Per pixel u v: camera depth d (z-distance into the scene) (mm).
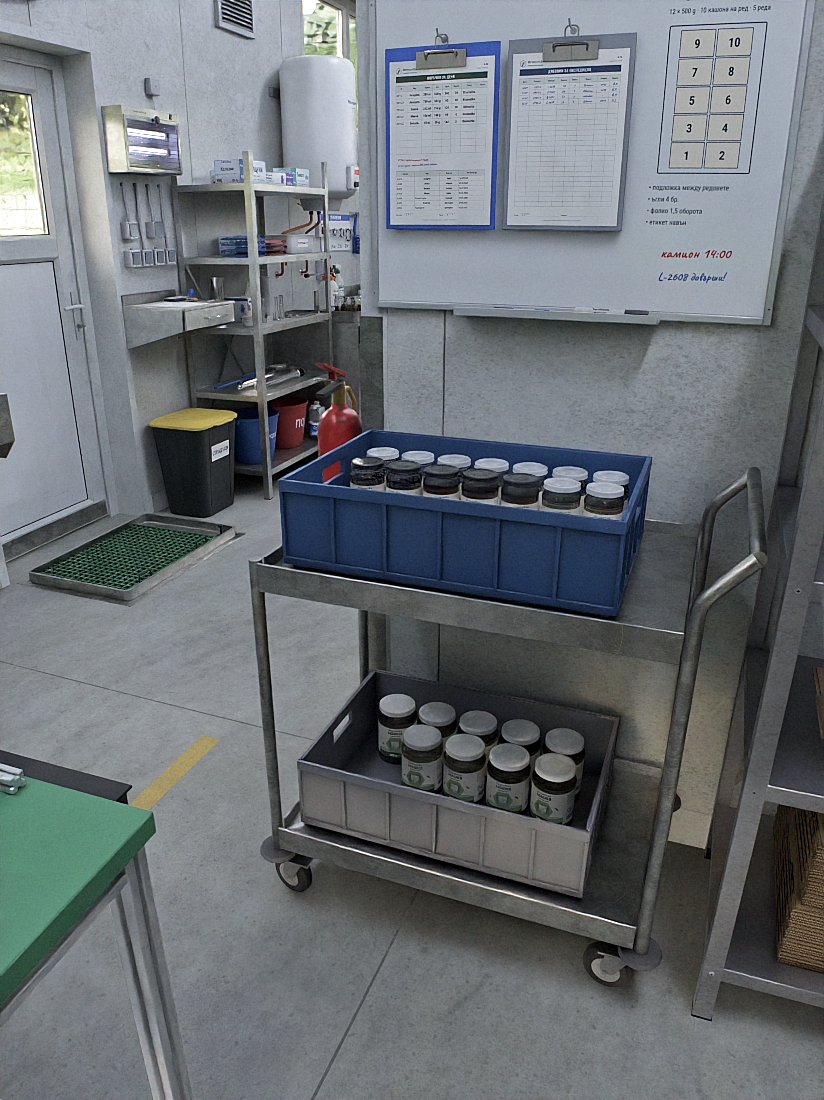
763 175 1374
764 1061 1406
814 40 1284
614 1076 1387
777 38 1292
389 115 1549
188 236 4089
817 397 1484
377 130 1585
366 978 1583
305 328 4851
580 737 1743
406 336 1734
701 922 1707
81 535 3854
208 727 2386
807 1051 1421
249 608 3126
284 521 1439
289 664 2731
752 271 1436
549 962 1617
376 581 1422
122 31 3430
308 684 2613
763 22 1291
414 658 2035
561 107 1435
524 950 1645
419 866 1599
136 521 3948
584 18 1384
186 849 1915
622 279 1523
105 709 2470
